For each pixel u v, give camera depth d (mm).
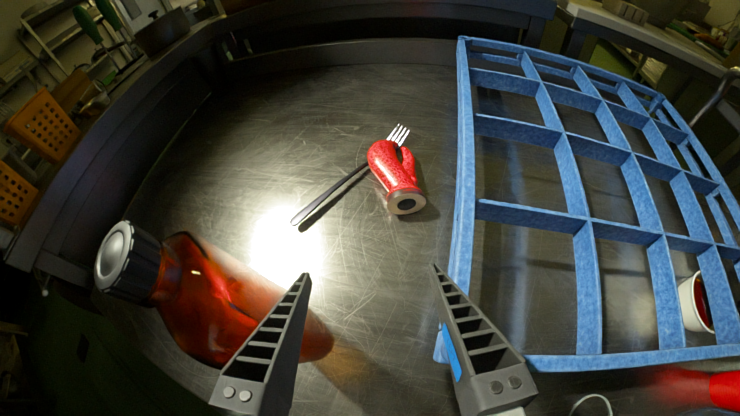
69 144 271
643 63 1413
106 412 612
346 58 509
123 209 426
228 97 539
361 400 192
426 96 419
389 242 280
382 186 322
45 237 202
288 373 79
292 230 304
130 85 346
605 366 100
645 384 126
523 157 320
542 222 191
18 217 174
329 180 339
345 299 251
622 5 280
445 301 95
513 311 217
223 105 520
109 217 386
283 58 527
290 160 372
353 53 495
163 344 231
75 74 353
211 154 418
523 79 290
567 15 345
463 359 68
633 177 195
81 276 278
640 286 189
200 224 330
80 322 924
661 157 209
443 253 264
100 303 268
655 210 154
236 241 305
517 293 226
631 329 167
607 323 181
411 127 377
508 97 400
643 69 1441
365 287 255
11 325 716
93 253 340
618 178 276
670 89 1129
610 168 288
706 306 115
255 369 73
